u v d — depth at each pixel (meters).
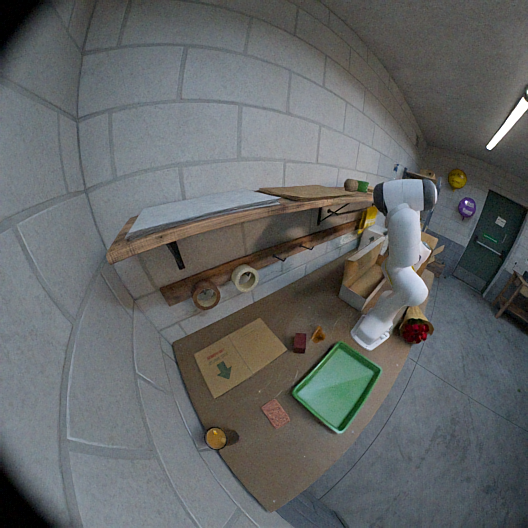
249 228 0.627
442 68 0.356
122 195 0.255
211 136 0.363
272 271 0.842
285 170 0.612
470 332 1.500
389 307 0.590
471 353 1.220
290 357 0.595
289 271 0.947
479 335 1.418
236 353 0.561
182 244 0.457
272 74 0.345
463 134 1.094
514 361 0.837
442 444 0.496
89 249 0.180
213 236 0.531
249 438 0.307
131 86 0.118
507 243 1.624
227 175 0.465
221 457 0.240
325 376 0.528
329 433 0.343
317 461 0.258
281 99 0.428
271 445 0.298
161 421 0.170
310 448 0.298
